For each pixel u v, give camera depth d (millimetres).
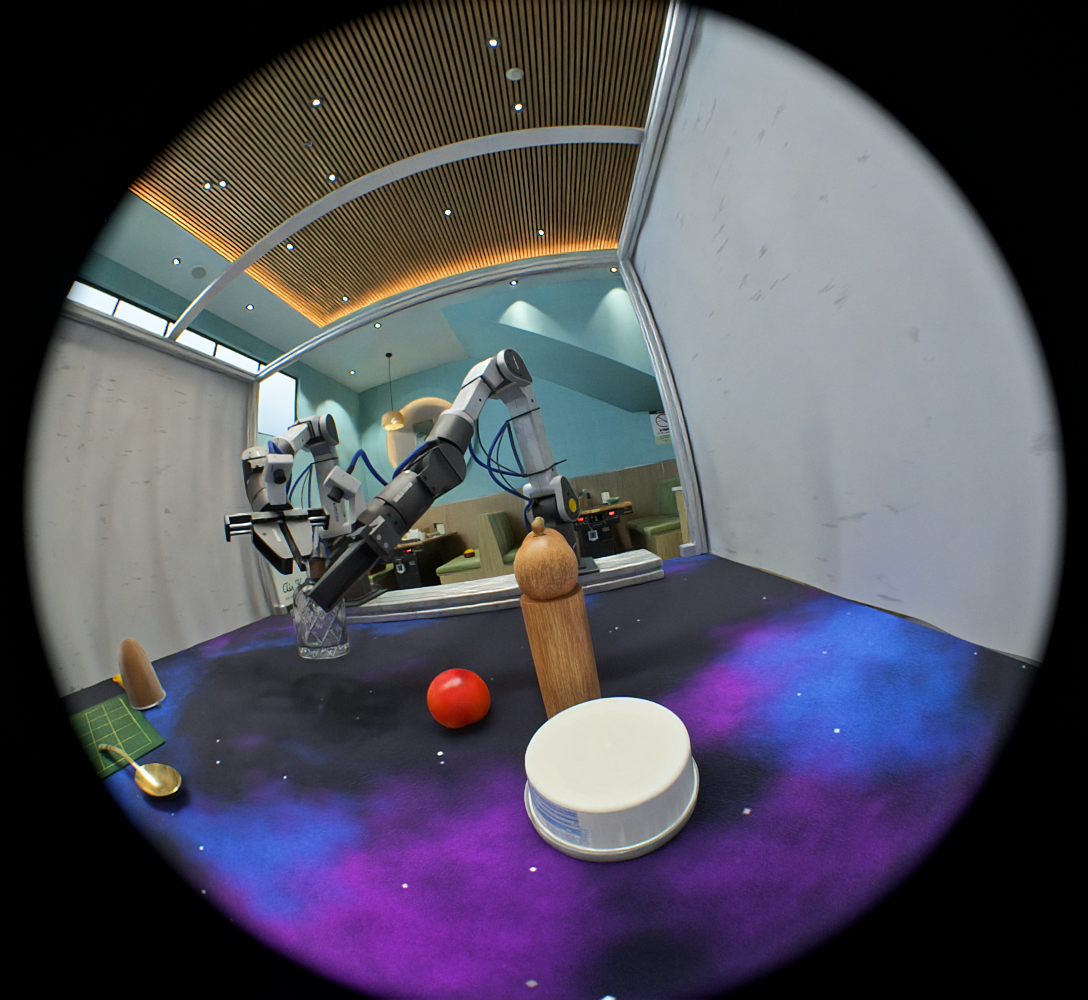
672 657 276
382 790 139
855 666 145
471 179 1484
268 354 2432
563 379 4107
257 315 1911
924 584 133
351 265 2005
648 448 4339
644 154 304
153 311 737
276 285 1753
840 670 152
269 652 397
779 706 153
